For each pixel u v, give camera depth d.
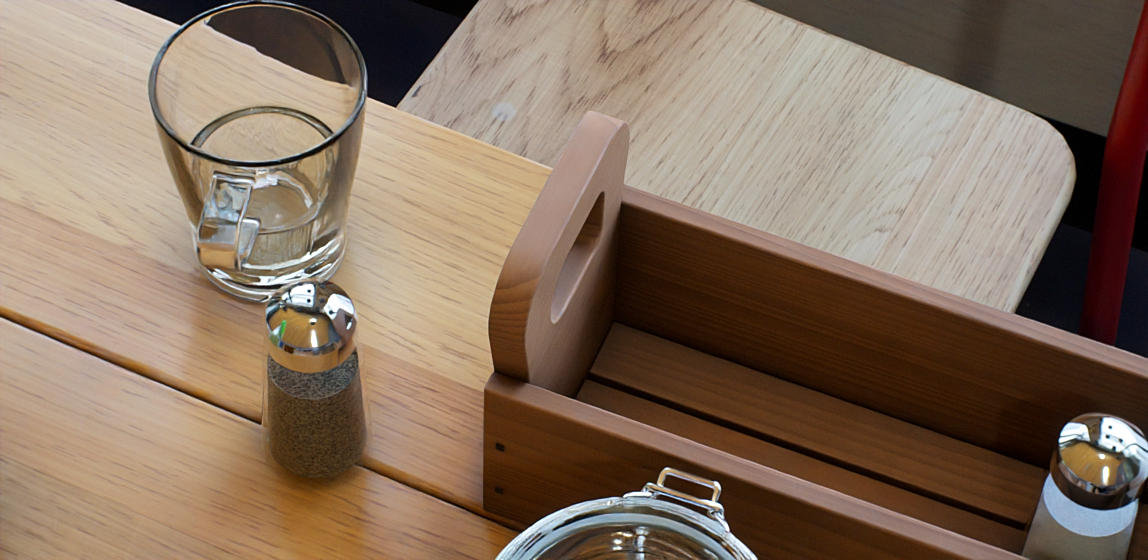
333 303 1.113
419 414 1.191
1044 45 2.091
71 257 1.231
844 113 1.669
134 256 1.232
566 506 1.138
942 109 1.673
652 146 1.652
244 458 1.176
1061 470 1.078
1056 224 1.634
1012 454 1.177
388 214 1.249
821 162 1.648
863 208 1.630
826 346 1.172
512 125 1.658
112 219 1.243
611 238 1.158
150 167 1.260
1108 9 2.043
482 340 1.212
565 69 1.682
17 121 1.272
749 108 1.669
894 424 1.183
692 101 1.671
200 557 1.150
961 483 1.168
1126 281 2.183
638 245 1.171
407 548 1.154
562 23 1.702
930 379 1.162
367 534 1.158
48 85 1.284
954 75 2.147
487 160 1.267
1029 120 1.670
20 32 1.301
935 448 1.177
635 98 1.671
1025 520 1.159
